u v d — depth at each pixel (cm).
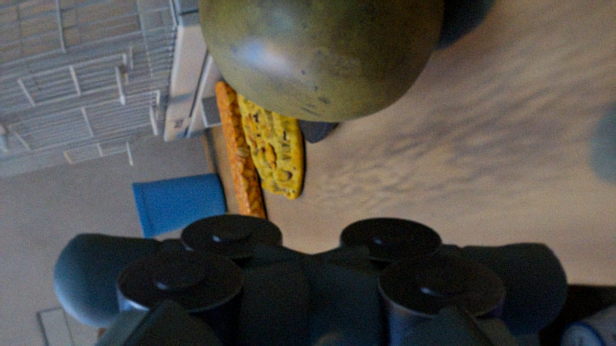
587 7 13.4
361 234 10.2
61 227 136.2
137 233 140.6
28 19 38.9
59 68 40.2
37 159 67.0
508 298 9.4
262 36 16.3
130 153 67.9
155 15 76.6
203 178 72.3
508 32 16.7
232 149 52.3
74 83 44.3
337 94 16.8
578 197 15.4
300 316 8.7
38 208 135.3
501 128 18.2
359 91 16.7
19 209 134.1
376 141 27.4
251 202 51.8
